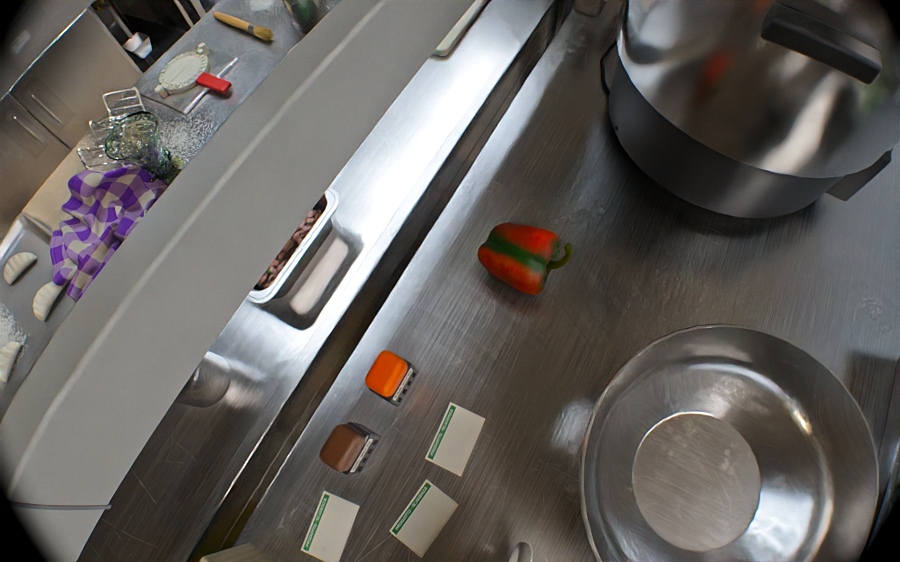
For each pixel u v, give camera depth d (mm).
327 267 594
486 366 492
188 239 272
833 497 361
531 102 646
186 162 695
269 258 356
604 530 382
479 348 501
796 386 401
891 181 545
